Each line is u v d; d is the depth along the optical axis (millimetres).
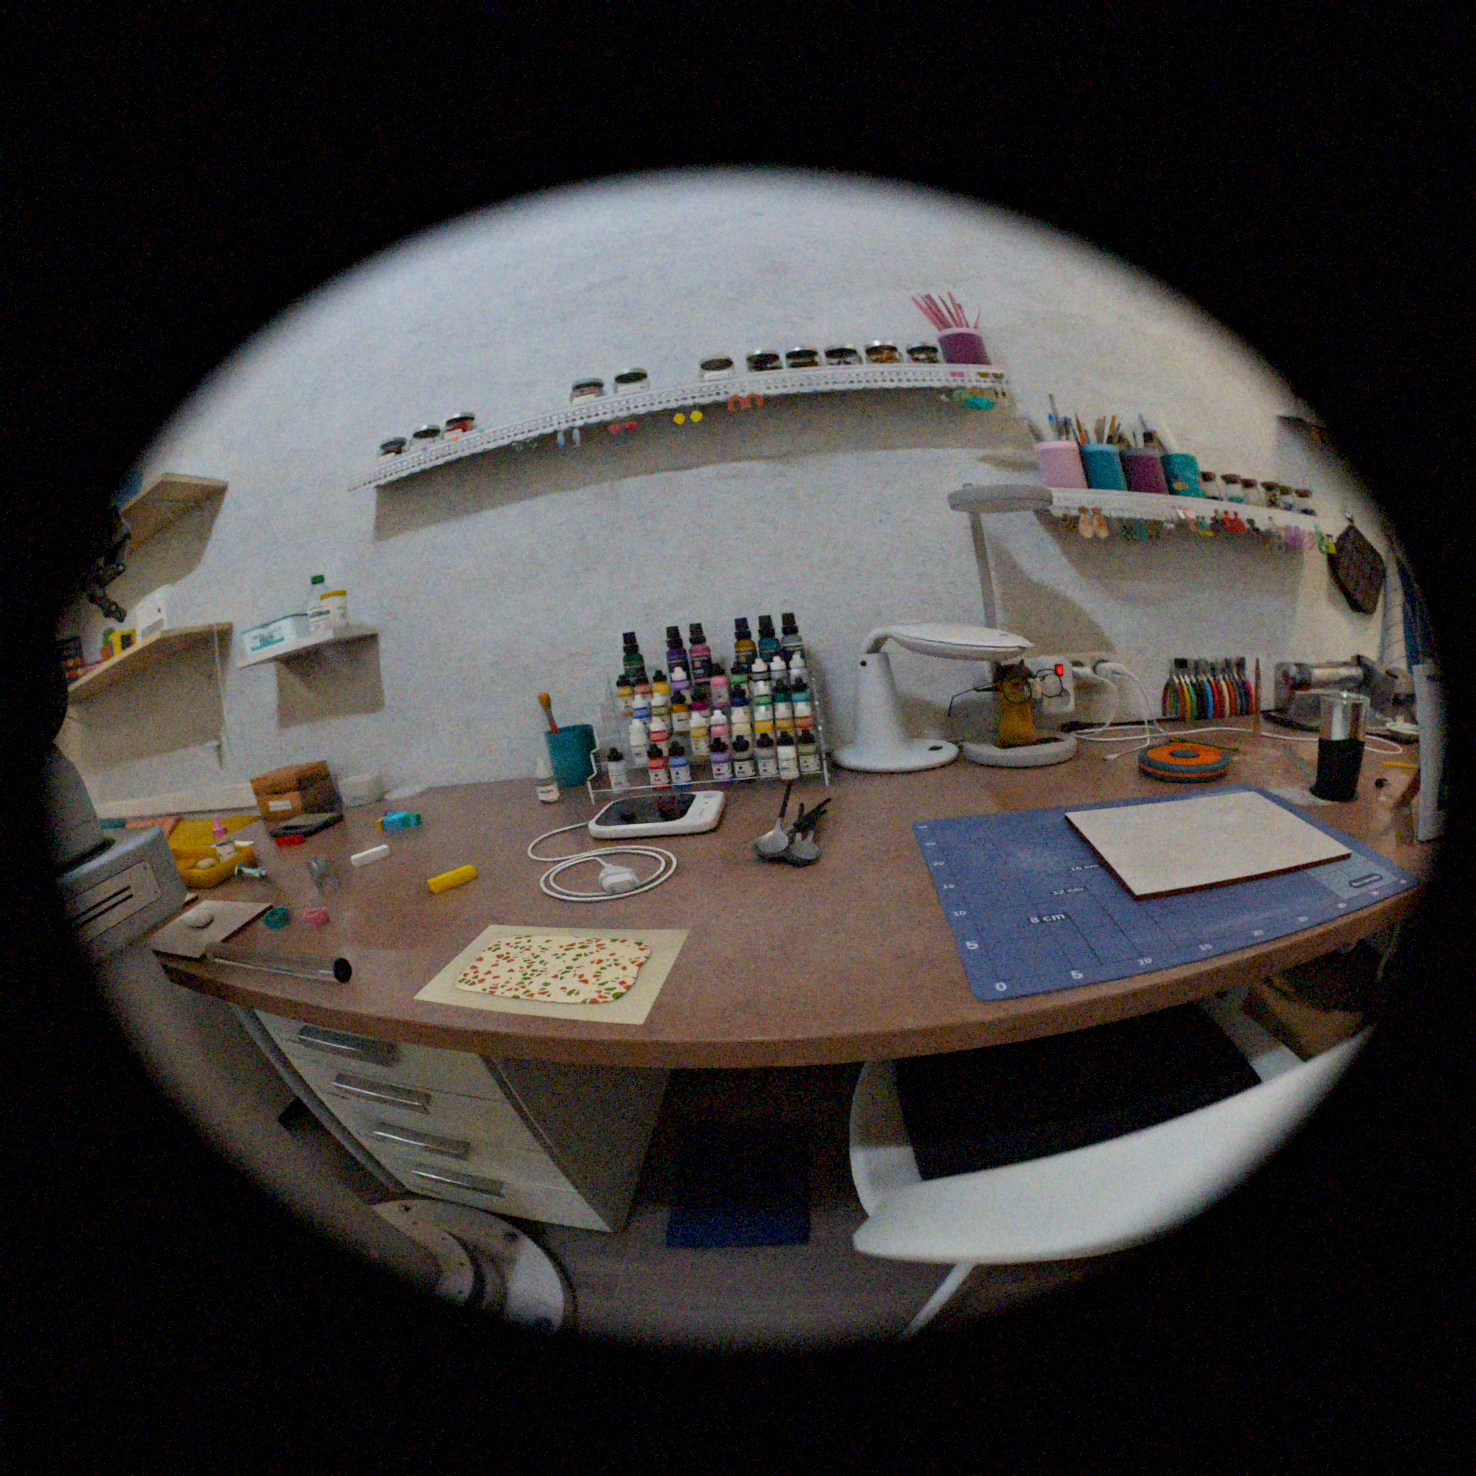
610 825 705
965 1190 169
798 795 801
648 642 1019
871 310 796
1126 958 328
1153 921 362
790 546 953
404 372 878
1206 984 295
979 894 459
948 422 859
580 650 1032
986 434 859
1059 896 430
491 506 964
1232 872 383
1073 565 914
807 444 896
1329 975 905
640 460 925
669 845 670
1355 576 795
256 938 474
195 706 1145
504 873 630
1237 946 300
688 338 843
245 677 1106
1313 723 751
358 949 459
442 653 1053
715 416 891
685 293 808
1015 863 503
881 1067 588
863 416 871
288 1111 907
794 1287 554
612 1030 343
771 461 911
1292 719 799
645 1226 712
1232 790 568
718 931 465
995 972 350
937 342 807
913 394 849
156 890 332
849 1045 321
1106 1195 121
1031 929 392
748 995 372
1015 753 788
